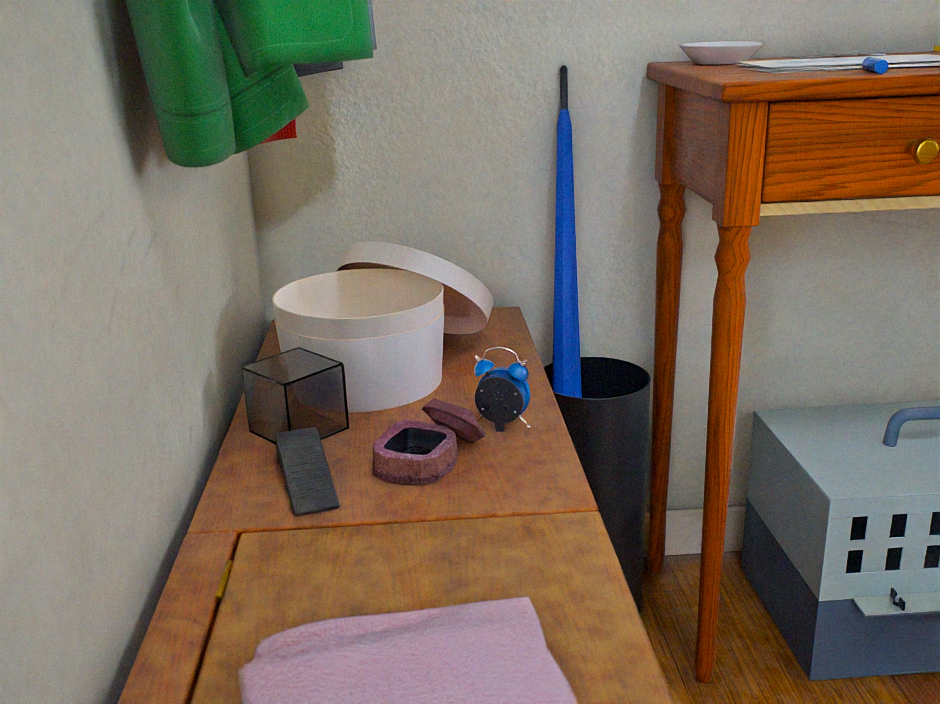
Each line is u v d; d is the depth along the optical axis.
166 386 0.842
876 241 1.431
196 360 0.960
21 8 0.566
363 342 1.027
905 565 1.238
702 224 1.405
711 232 1.410
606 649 0.665
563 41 1.302
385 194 1.361
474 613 0.664
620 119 1.344
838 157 1.043
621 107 1.338
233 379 1.144
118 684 0.673
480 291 1.164
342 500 0.877
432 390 1.109
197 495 0.934
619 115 1.342
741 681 1.300
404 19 1.279
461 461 0.942
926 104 1.028
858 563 1.547
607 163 1.365
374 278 1.204
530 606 0.681
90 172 0.672
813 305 1.461
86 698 0.610
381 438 0.933
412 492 0.886
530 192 1.372
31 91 0.574
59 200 0.610
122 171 0.747
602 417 1.274
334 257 1.388
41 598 0.549
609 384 1.419
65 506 0.592
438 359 1.109
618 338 1.461
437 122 1.330
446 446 0.911
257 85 0.835
